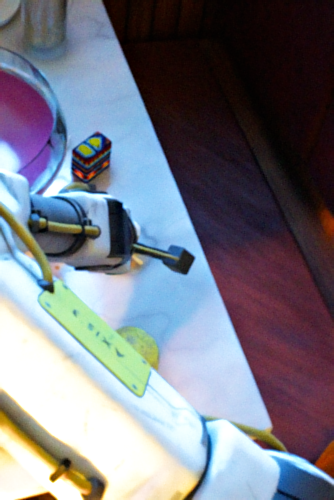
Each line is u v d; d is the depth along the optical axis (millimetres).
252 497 392
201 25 1815
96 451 372
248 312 1312
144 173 1107
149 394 391
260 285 1349
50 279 392
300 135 1397
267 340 1281
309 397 1224
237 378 919
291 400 1217
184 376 913
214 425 414
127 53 1702
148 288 985
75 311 398
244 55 1588
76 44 1271
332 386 1241
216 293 992
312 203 1527
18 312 364
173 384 904
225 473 385
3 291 364
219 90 1661
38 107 958
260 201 1472
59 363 366
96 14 1328
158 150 1139
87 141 1060
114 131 1153
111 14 1708
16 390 370
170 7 1742
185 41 1752
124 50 1707
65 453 374
